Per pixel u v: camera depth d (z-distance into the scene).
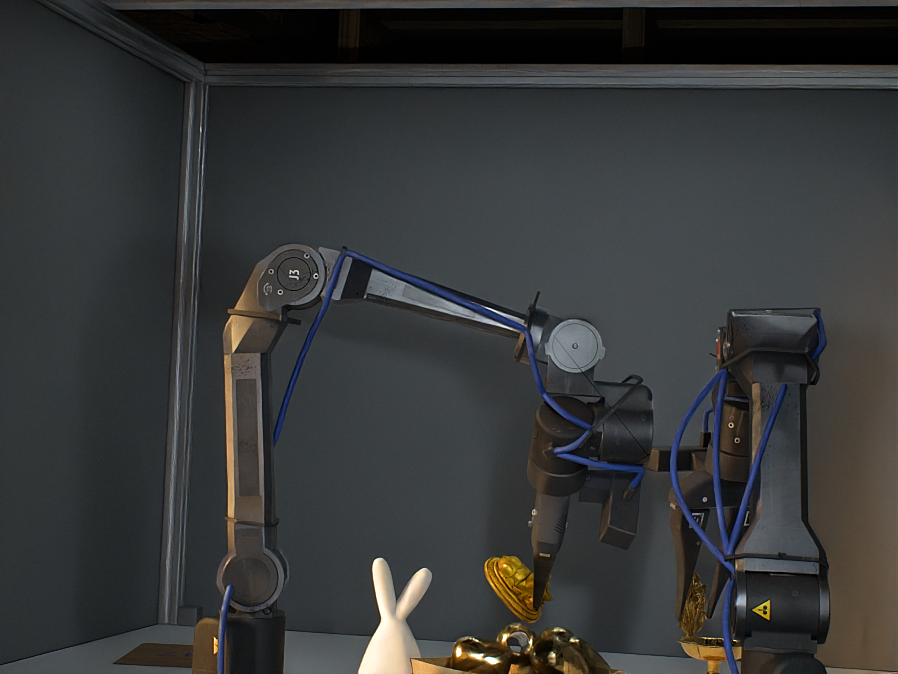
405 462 2.719
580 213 2.687
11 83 2.222
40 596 2.349
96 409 2.505
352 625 2.722
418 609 2.703
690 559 2.142
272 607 1.748
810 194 2.621
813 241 2.617
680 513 2.115
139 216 2.633
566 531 2.665
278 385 2.765
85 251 2.452
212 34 3.453
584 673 1.863
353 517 2.730
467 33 3.406
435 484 2.708
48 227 2.337
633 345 2.660
